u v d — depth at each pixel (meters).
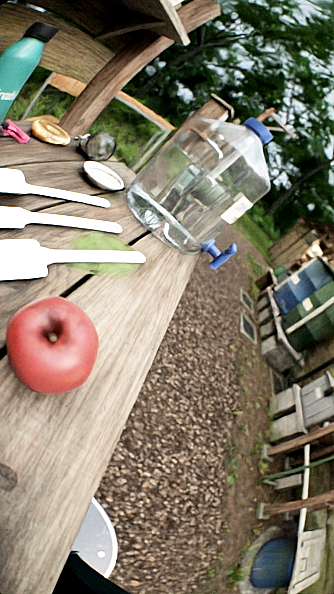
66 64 0.255
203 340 1.873
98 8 0.113
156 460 0.930
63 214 0.275
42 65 0.208
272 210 13.965
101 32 0.202
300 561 0.458
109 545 0.343
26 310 0.116
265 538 0.853
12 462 0.089
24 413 0.120
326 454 1.365
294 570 0.395
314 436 1.256
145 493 0.763
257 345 2.636
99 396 0.175
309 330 2.286
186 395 1.362
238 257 4.609
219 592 0.370
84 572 0.167
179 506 0.801
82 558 0.252
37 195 0.254
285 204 19.548
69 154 0.392
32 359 0.103
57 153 0.358
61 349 0.115
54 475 0.105
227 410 1.541
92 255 0.260
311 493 1.229
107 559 0.293
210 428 1.316
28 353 0.103
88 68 0.318
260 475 1.300
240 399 1.735
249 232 9.038
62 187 0.307
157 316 0.298
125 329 0.245
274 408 1.908
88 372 0.132
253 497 1.107
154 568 0.442
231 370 1.902
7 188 0.194
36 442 0.113
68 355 0.116
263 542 0.816
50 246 0.229
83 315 0.138
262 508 1.028
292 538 0.742
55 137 0.346
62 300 0.135
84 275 0.248
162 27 0.219
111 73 0.358
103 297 0.249
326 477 1.258
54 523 0.076
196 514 0.810
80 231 0.283
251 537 0.824
